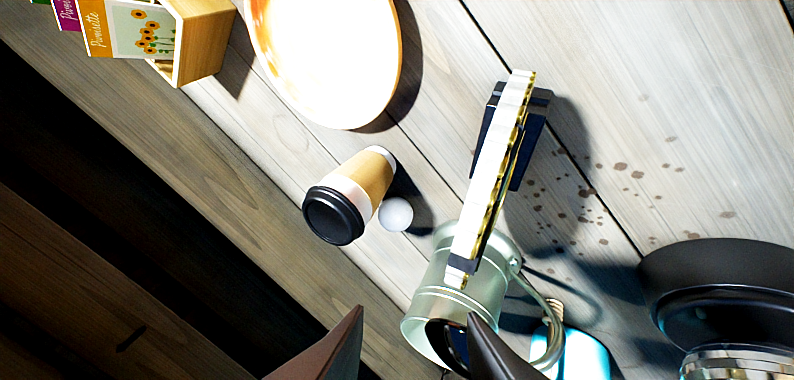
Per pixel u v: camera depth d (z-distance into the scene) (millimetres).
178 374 333
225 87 389
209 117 454
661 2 161
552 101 213
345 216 246
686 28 163
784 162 178
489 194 124
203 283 457
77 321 303
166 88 430
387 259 460
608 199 238
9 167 403
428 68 242
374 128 310
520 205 281
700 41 163
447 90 246
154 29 284
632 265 264
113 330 315
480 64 221
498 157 124
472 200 127
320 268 478
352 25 241
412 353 529
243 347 479
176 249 451
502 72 217
